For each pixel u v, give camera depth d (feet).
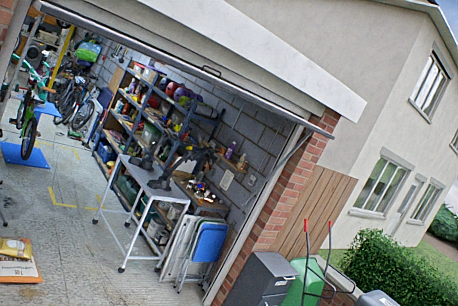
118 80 21.904
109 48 24.696
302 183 10.878
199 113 13.610
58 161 16.334
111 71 23.388
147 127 15.484
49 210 12.225
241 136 12.994
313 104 9.575
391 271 12.094
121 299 9.905
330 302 12.287
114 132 19.163
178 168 13.366
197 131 14.943
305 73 8.295
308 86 8.553
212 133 14.067
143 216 10.624
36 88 25.921
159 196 10.670
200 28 6.211
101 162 18.046
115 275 10.815
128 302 9.935
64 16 4.358
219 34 6.494
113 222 13.810
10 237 9.439
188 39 6.599
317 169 11.164
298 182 10.727
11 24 4.969
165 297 11.013
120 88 18.301
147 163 12.239
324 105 9.877
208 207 11.898
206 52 6.957
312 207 12.044
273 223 10.908
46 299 8.356
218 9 6.242
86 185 15.567
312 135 10.133
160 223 13.581
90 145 20.469
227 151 12.804
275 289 10.627
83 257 10.820
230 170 13.047
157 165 13.268
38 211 11.791
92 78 23.823
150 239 12.703
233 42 6.753
